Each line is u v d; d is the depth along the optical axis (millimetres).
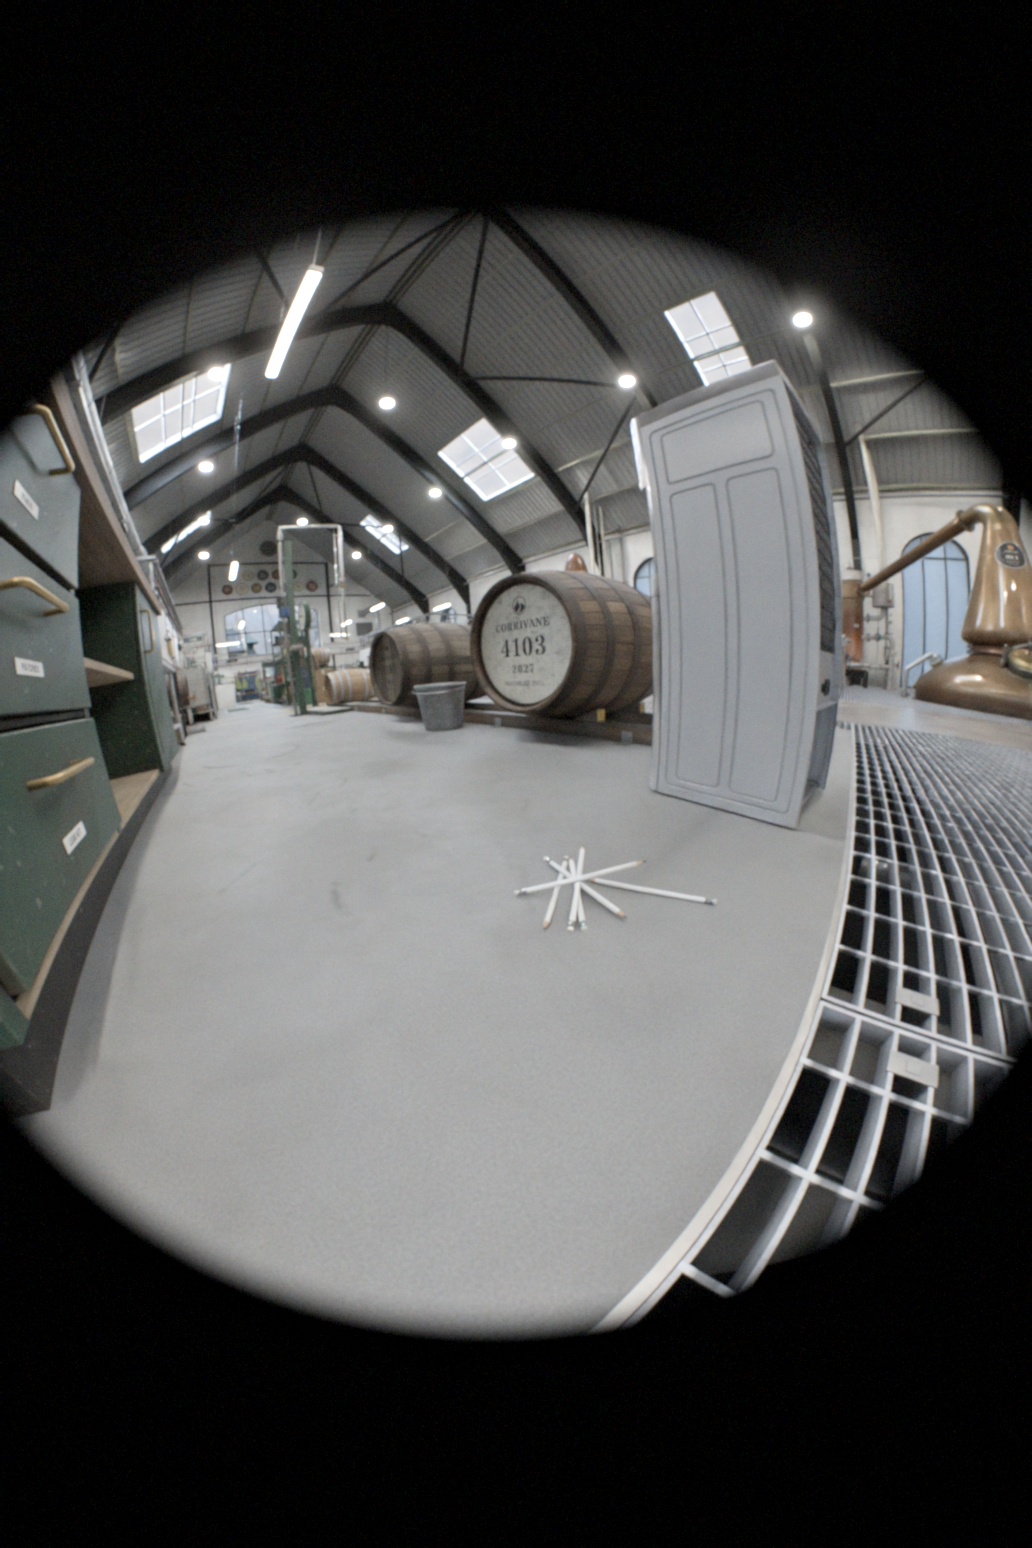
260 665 19570
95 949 346
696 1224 107
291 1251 95
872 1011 239
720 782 721
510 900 503
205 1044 251
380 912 486
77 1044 201
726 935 379
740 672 632
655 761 855
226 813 903
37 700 285
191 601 16146
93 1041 213
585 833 693
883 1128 176
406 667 2234
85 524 468
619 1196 139
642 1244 103
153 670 1143
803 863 492
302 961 385
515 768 1174
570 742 1511
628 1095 216
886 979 1658
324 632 21602
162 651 4219
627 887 500
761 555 525
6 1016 121
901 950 272
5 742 211
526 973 366
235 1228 100
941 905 323
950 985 202
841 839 539
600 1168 161
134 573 823
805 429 439
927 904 814
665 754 826
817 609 477
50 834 274
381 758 1440
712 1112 185
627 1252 100
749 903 427
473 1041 284
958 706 2726
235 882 558
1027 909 229
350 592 22013
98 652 857
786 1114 273
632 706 1777
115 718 940
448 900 511
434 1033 294
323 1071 245
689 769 780
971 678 2508
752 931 375
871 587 5021
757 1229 731
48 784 261
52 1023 196
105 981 297
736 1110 180
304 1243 103
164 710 1294
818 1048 227
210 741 2524
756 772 649
